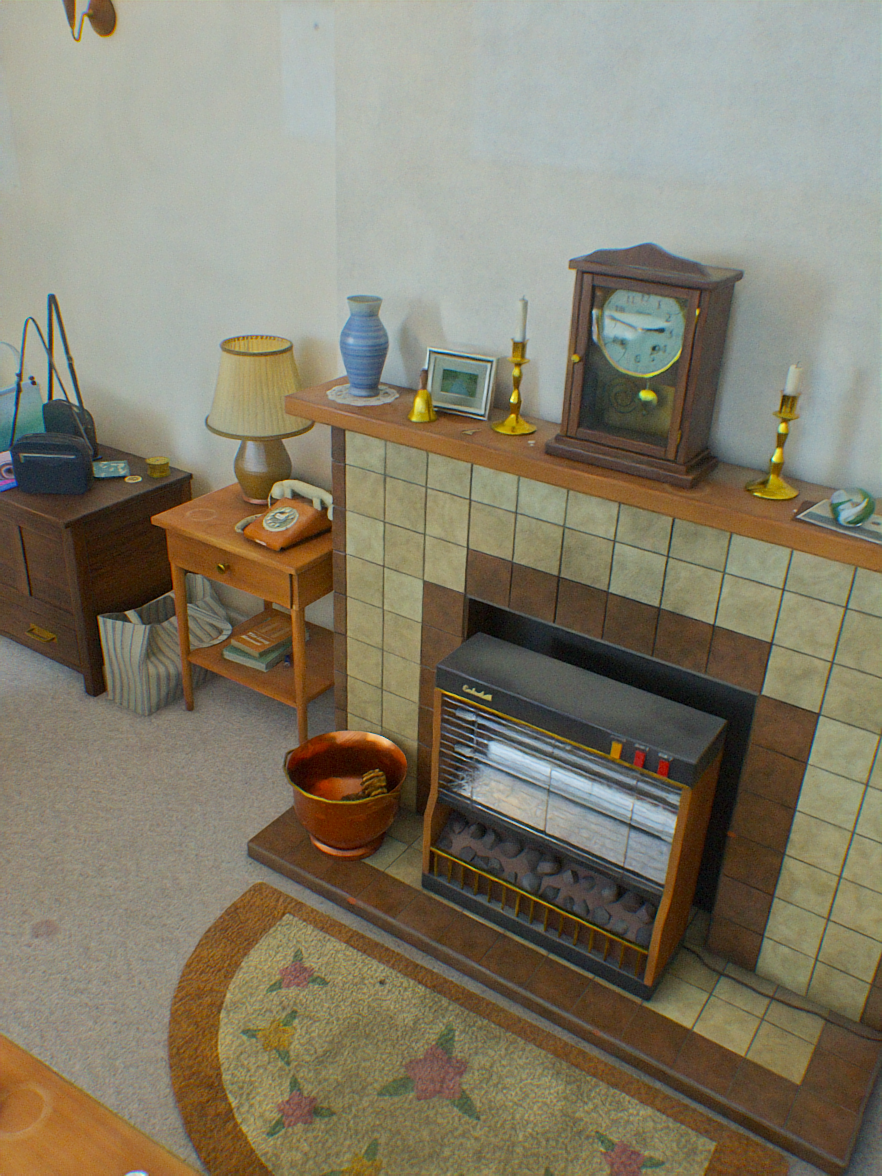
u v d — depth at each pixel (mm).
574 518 1904
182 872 2327
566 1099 1846
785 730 1825
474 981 2086
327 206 2474
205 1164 1715
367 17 1903
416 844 2374
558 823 2057
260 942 2141
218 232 2697
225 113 2540
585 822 2043
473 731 2197
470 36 1808
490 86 1822
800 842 1895
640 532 1838
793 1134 1766
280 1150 1740
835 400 1695
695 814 1863
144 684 2813
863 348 1640
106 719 2837
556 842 2011
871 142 1527
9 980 2043
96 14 2603
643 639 1919
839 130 1544
